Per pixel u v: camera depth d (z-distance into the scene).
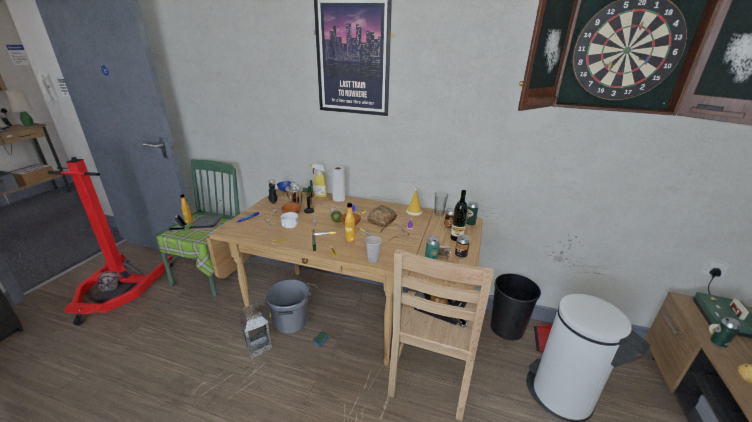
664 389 1.985
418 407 1.853
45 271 2.804
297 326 2.282
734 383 1.479
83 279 2.725
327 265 1.870
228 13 2.183
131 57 2.280
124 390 1.900
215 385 1.940
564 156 1.959
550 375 1.792
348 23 1.986
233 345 2.189
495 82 1.902
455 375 2.034
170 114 2.660
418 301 1.573
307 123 2.348
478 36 1.833
